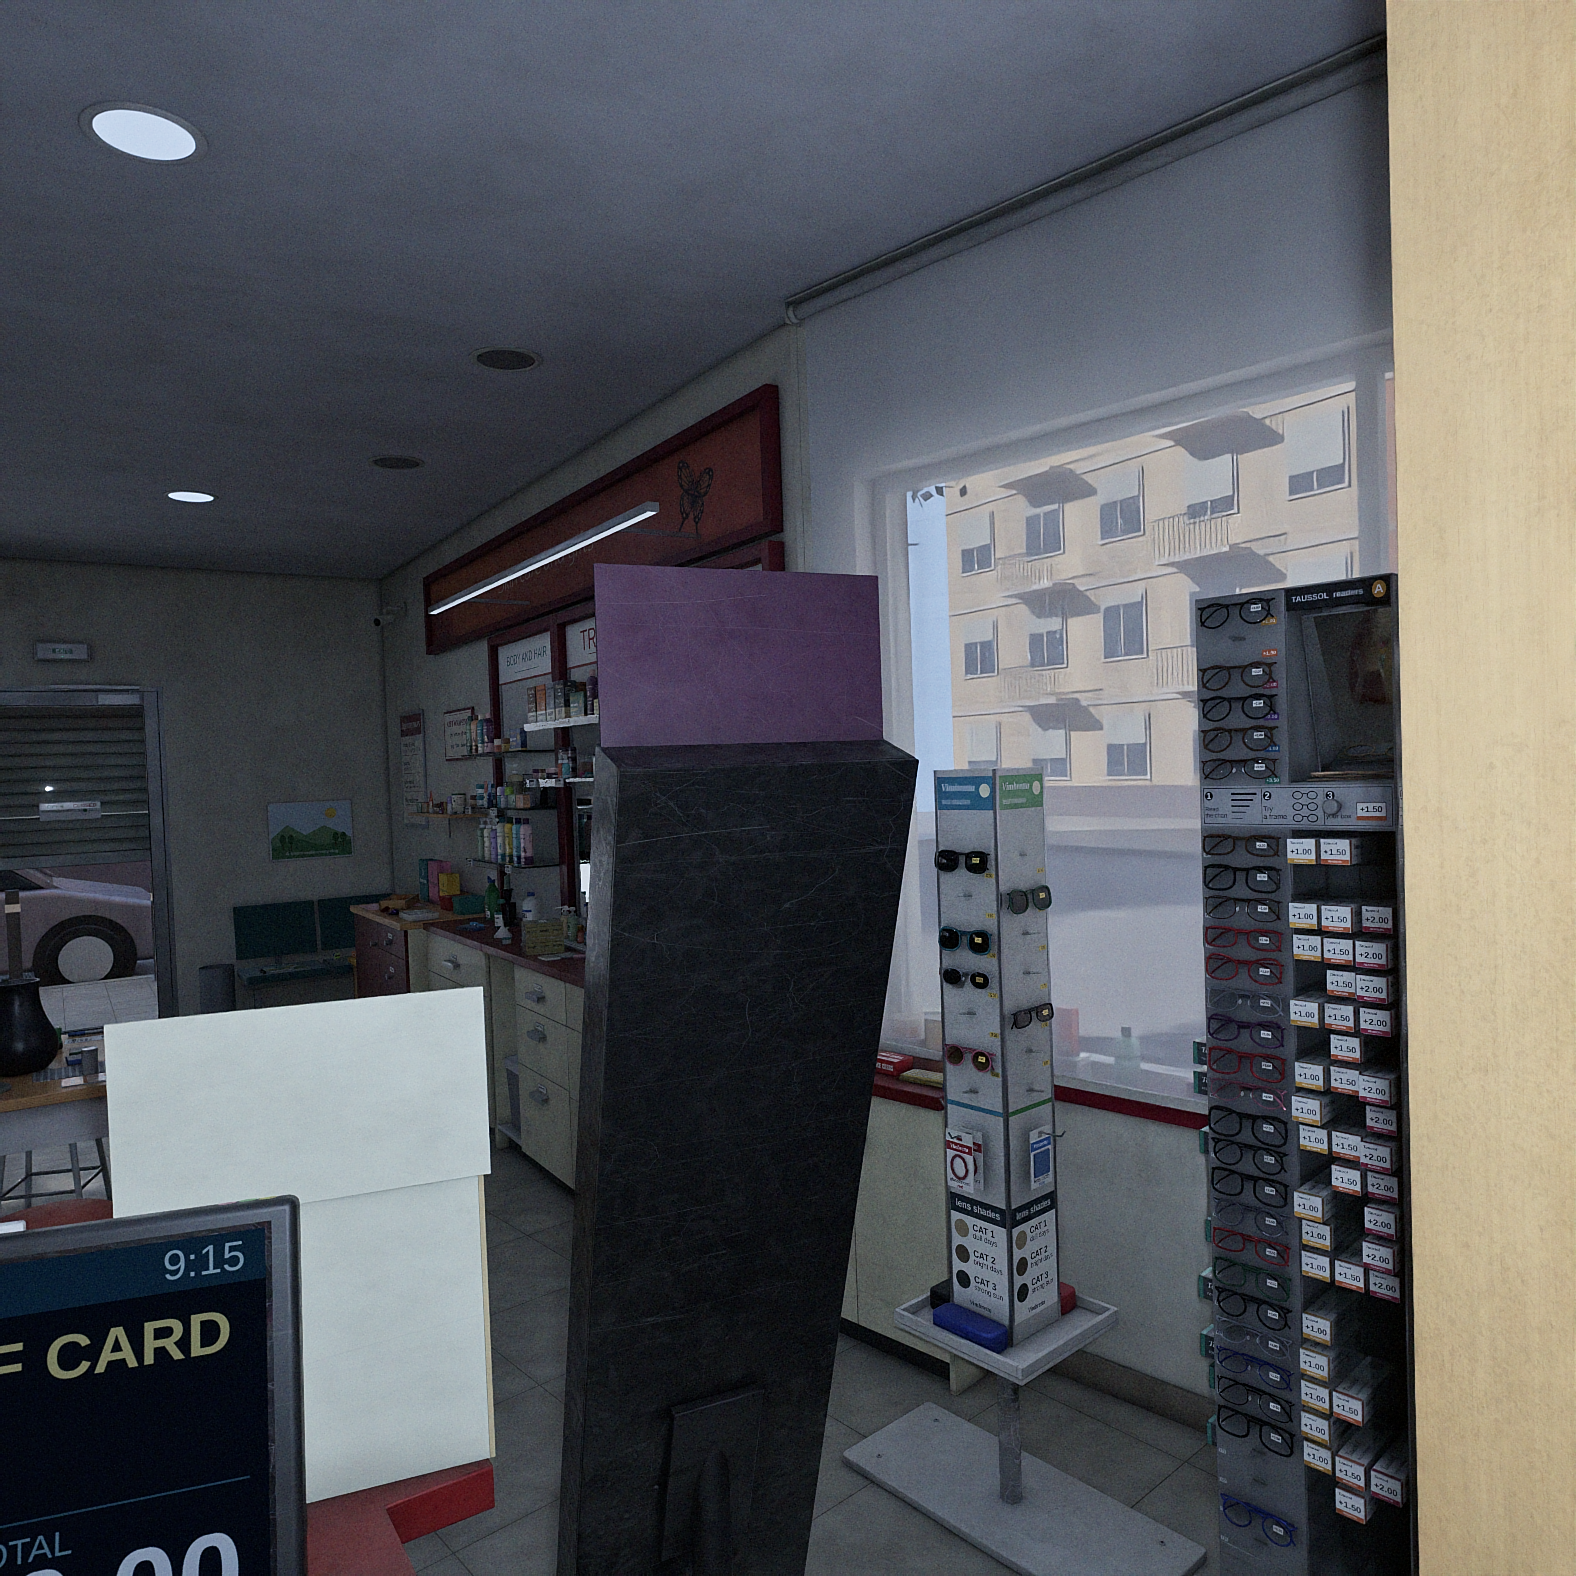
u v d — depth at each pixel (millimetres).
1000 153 2568
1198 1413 2678
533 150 2487
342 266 3015
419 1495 979
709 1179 1067
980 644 2960
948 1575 2237
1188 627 2561
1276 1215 1909
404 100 2287
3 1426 711
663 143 2478
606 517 4610
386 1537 923
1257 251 2417
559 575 5050
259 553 6733
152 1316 745
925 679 3092
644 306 3345
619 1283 1062
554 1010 4211
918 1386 2916
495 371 3826
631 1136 1013
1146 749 2646
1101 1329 2365
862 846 1014
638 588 960
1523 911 434
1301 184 2348
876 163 2592
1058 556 2787
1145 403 2610
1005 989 2295
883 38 2145
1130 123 2465
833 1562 2285
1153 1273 2757
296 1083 958
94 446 4519
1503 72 428
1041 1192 2373
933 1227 2869
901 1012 3204
